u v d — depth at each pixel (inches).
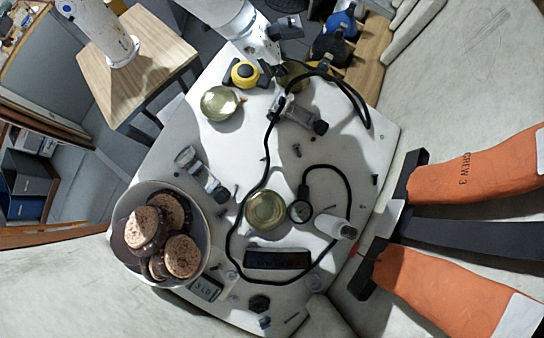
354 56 32.86
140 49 20.63
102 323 8.08
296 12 63.41
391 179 17.30
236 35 12.04
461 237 5.64
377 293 10.22
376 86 31.52
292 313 15.73
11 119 22.76
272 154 19.10
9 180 36.08
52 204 51.14
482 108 7.47
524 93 3.39
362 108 19.88
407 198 10.93
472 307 2.40
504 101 5.26
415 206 11.91
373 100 30.95
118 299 11.48
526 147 2.54
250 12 10.75
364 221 17.48
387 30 34.65
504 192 3.57
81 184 52.60
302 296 16.14
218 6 9.33
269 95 20.31
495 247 3.24
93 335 6.59
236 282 16.67
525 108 3.37
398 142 19.02
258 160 19.01
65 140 41.09
